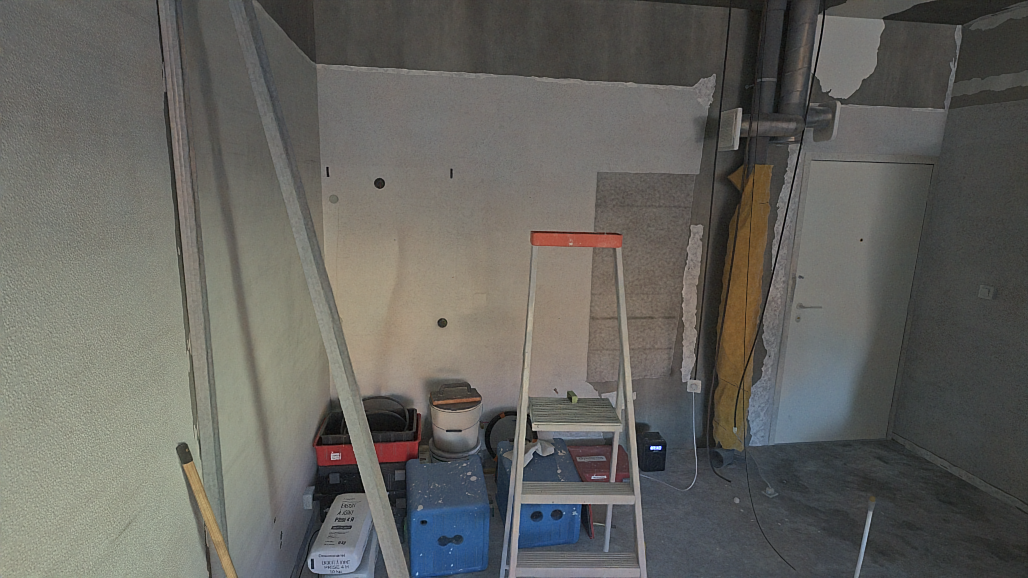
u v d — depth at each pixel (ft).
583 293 11.467
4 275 2.639
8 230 2.665
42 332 2.893
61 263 3.042
